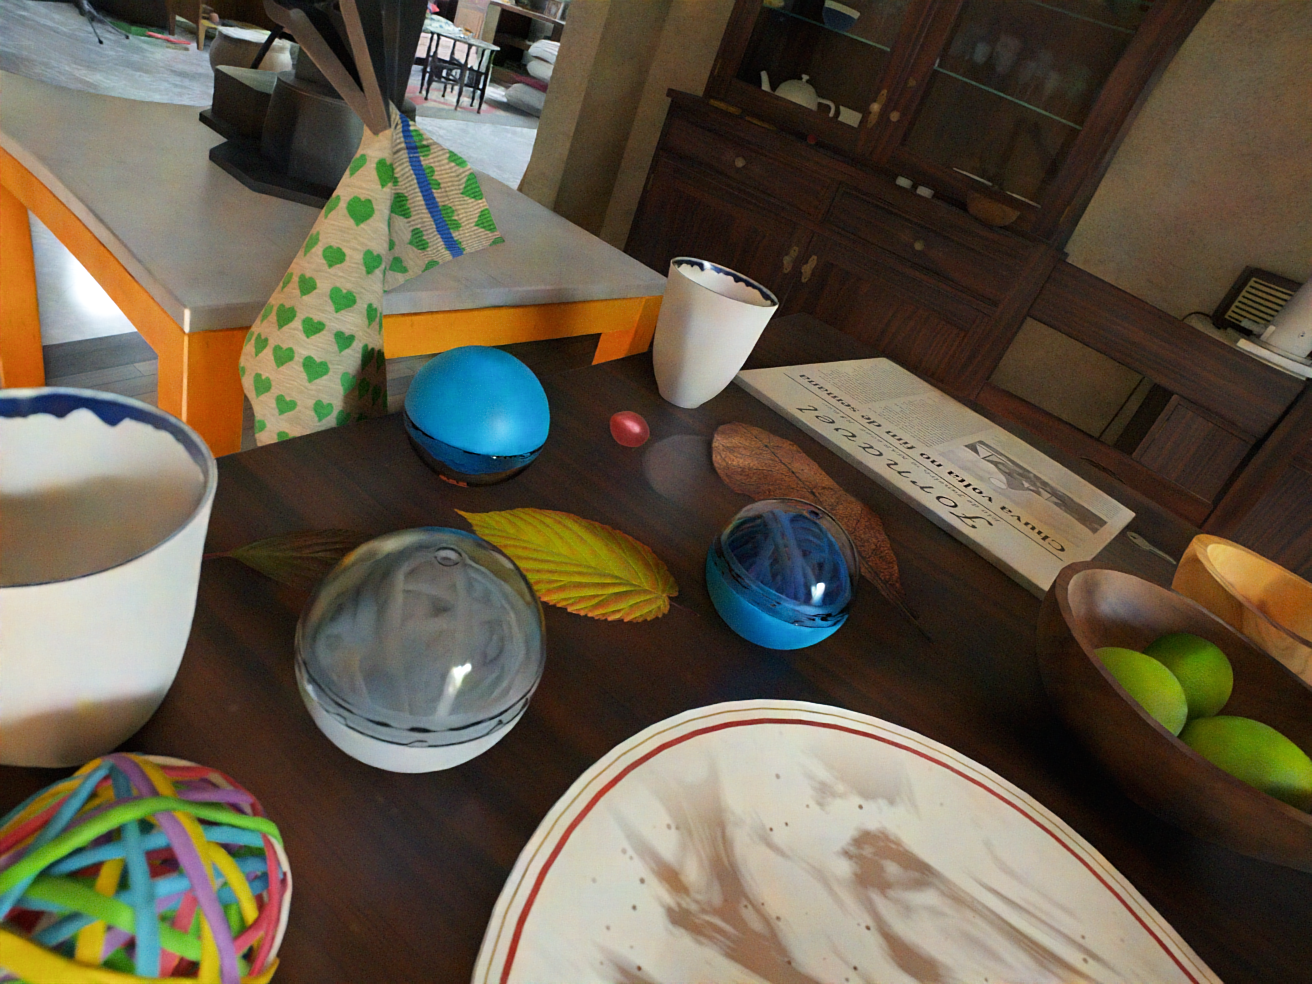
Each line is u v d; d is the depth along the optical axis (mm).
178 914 133
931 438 640
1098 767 325
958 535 509
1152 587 410
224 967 134
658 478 446
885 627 394
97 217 469
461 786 240
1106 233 1950
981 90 1994
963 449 644
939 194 1864
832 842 261
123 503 209
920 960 231
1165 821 311
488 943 183
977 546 501
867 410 646
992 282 1728
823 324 870
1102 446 925
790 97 2109
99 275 492
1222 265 1817
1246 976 278
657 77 2535
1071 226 1815
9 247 675
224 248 488
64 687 161
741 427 534
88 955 124
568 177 2515
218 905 136
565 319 678
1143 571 577
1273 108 1697
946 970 231
